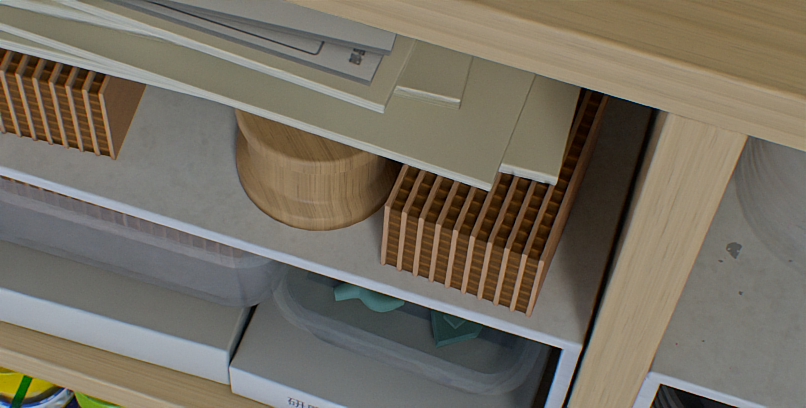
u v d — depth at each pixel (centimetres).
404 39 34.6
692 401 42.7
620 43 26.2
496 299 35.8
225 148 37.8
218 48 34.2
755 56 26.2
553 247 35.2
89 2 34.7
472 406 44.1
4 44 35.4
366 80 33.7
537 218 34.2
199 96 35.1
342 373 44.4
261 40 34.1
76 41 35.0
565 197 34.5
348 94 33.8
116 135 37.1
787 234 37.6
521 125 34.8
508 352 44.7
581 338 35.7
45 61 35.7
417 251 35.3
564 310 36.0
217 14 34.3
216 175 37.4
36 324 46.0
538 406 46.0
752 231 37.6
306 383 44.2
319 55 34.0
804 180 35.0
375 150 34.1
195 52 35.0
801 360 35.9
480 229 34.2
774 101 26.1
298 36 34.2
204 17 34.4
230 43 34.3
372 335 42.3
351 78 33.9
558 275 36.5
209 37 34.3
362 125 34.2
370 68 33.9
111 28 35.1
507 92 34.8
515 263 34.3
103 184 37.2
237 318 44.6
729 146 27.5
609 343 34.6
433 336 45.1
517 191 34.7
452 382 43.0
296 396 44.3
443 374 42.5
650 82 26.7
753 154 36.6
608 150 38.3
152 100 38.4
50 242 43.8
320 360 44.6
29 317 45.7
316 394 44.0
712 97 26.5
